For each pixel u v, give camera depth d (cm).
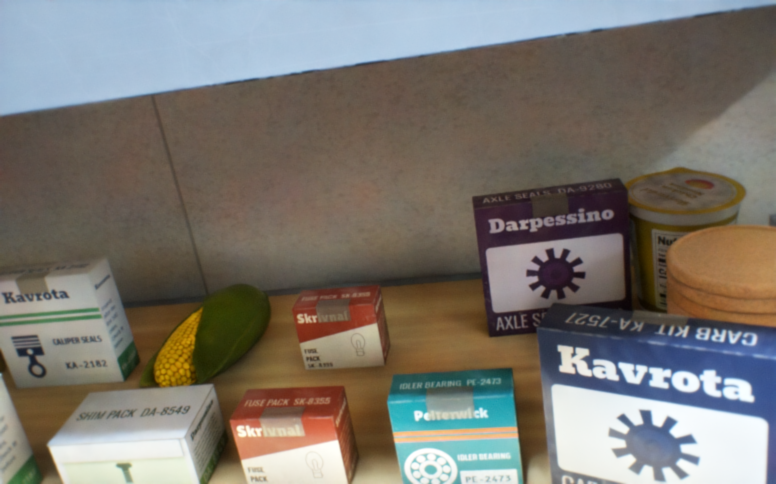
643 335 38.4
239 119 74.6
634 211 58.6
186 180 78.1
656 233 57.7
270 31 27.0
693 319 39.0
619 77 67.8
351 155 74.4
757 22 64.4
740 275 46.8
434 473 46.0
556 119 70.1
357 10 26.3
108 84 28.7
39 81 29.1
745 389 36.2
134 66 28.3
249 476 49.7
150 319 78.1
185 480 50.5
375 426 54.7
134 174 78.7
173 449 49.4
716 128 68.4
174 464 50.1
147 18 27.5
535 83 69.1
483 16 25.7
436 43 26.3
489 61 68.9
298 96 72.8
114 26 27.8
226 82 28.0
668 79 67.3
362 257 78.8
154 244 81.7
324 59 27.1
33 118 77.8
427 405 44.1
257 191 77.5
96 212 81.2
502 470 45.2
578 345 40.0
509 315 62.6
